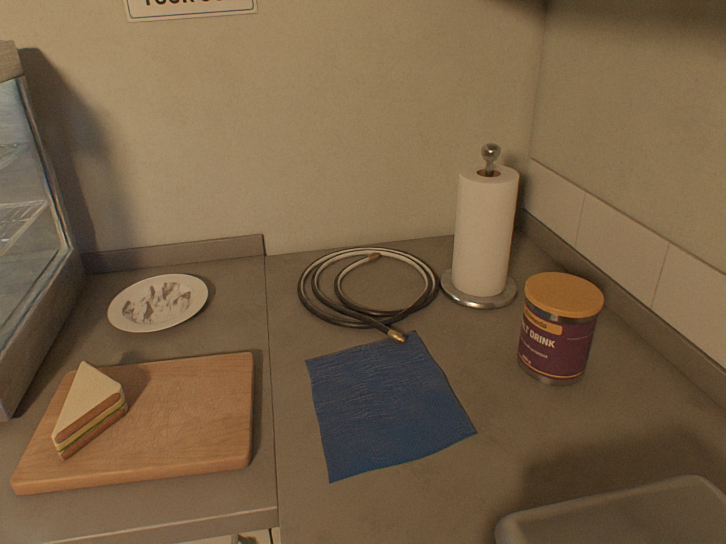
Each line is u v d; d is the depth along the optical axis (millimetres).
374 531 545
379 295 950
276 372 778
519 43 1003
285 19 930
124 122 975
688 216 699
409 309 872
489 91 1038
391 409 695
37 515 587
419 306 893
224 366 766
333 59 972
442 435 651
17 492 608
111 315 917
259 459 637
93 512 586
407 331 848
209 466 617
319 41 954
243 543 660
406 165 1087
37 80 923
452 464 613
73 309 973
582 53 888
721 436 625
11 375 720
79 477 607
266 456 640
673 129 708
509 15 977
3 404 694
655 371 731
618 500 438
